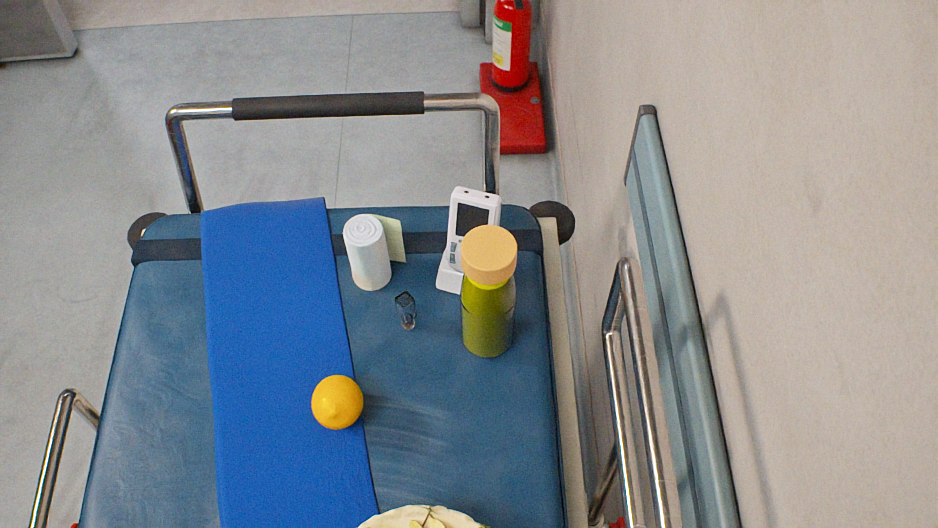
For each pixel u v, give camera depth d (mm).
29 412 1787
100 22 2585
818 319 582
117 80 2419
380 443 937
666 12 989
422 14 2576
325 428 945
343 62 2448
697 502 829
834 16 535
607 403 1501
